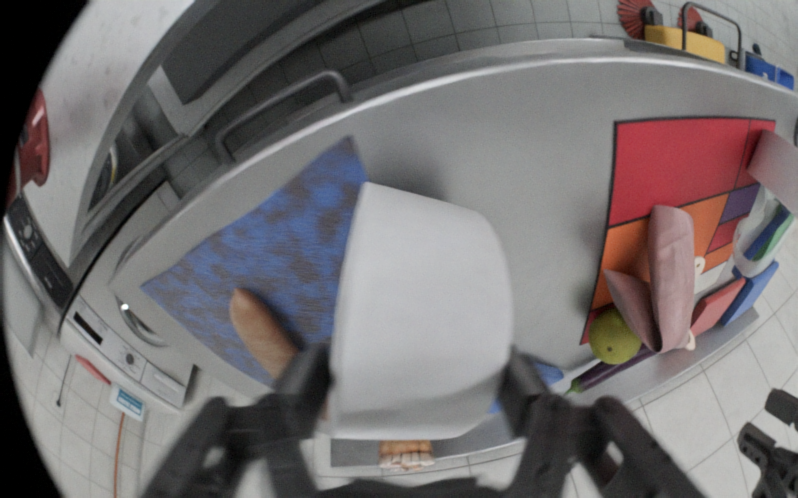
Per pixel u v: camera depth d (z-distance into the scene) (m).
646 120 0.151
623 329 0.270
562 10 0.666
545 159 0.172
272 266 0.198
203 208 0.150
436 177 0.173
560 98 0.143
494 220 0.203
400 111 0.140
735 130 0.151
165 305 0.203
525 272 0.247
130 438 0.541
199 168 0.849
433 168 0.168
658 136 0.161
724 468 0.280
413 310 0.090
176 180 0.840
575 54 0.131
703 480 0.292
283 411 0.065
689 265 0.199
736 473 0.252
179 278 0.184
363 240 0.092
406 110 0.140
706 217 0.231
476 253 0.111
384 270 0.090
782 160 0.111
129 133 0.523
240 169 0.141
